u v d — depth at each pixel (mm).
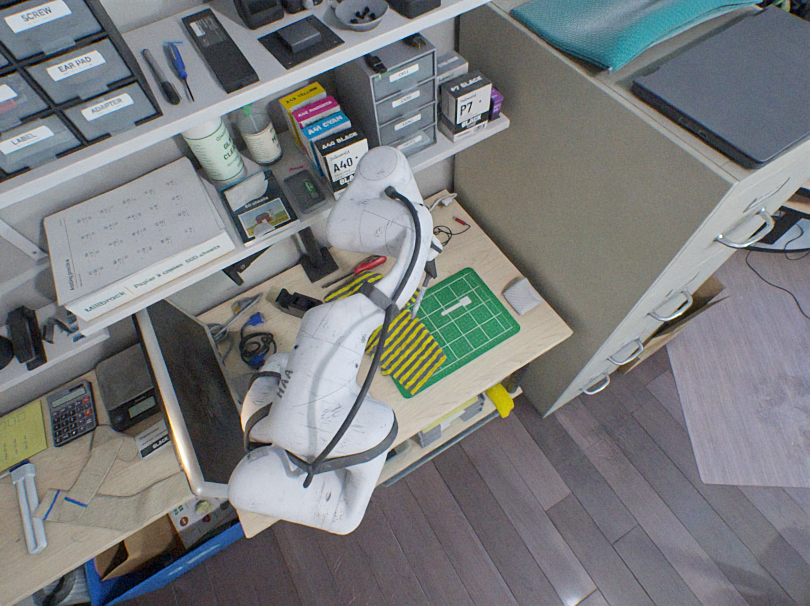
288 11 679
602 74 746
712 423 1710
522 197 1101
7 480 1066
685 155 657
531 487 1650
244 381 1132
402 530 1612
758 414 1714
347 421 423
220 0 721
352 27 634
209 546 1435
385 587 1531
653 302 1019
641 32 713
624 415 1751
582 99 778
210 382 939
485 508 1627
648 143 703
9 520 1022
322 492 535
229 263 825
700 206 677
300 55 628
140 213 805
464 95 831
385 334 468
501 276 1242
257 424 715
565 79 789
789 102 650
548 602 1477
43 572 965
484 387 1093
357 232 562
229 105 602
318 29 656
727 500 1583
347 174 825
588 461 1679
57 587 1392
